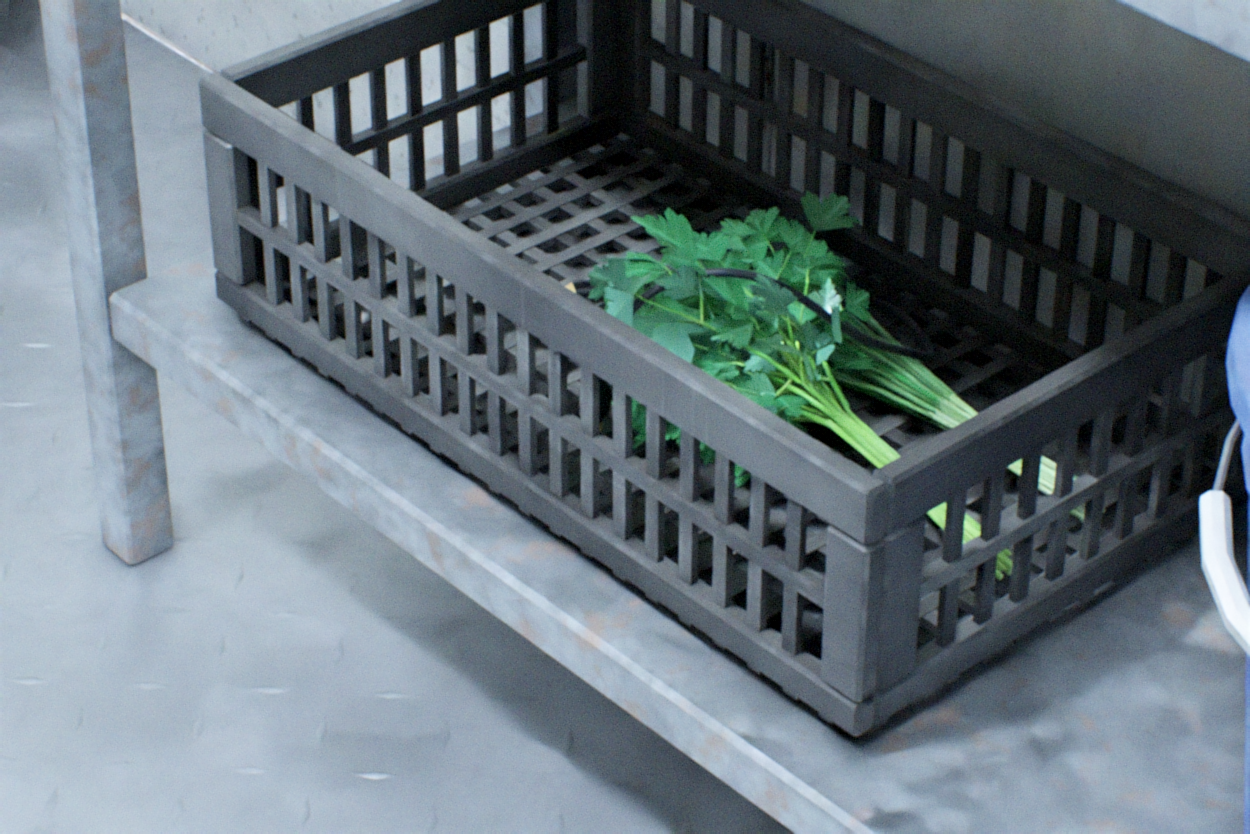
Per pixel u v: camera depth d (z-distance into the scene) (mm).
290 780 1568
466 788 1564
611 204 1662
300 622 1674
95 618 1676
